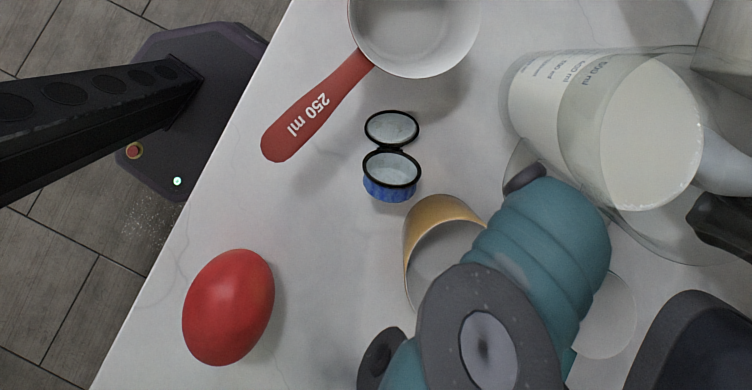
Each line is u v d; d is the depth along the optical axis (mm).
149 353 217
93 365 1017
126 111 602
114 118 575
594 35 250
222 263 195
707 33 248
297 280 225
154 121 754
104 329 1028
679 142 174
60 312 1027
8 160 402
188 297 186
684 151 174
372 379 63
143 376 215
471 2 206
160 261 222
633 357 229
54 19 1111
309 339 222
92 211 1059
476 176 237
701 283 236
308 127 180
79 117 482
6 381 1004
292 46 240
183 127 853
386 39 240
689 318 219
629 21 253
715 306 220
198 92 863
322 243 228
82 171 1069
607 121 173
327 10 244
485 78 244
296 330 222
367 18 241
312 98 183
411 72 203
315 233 228
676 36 253
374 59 201
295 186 231
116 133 619
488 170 237
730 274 238
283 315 222
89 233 1052
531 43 248
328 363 221
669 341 218
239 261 197
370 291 226
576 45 249
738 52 223
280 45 240
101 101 539
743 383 187
